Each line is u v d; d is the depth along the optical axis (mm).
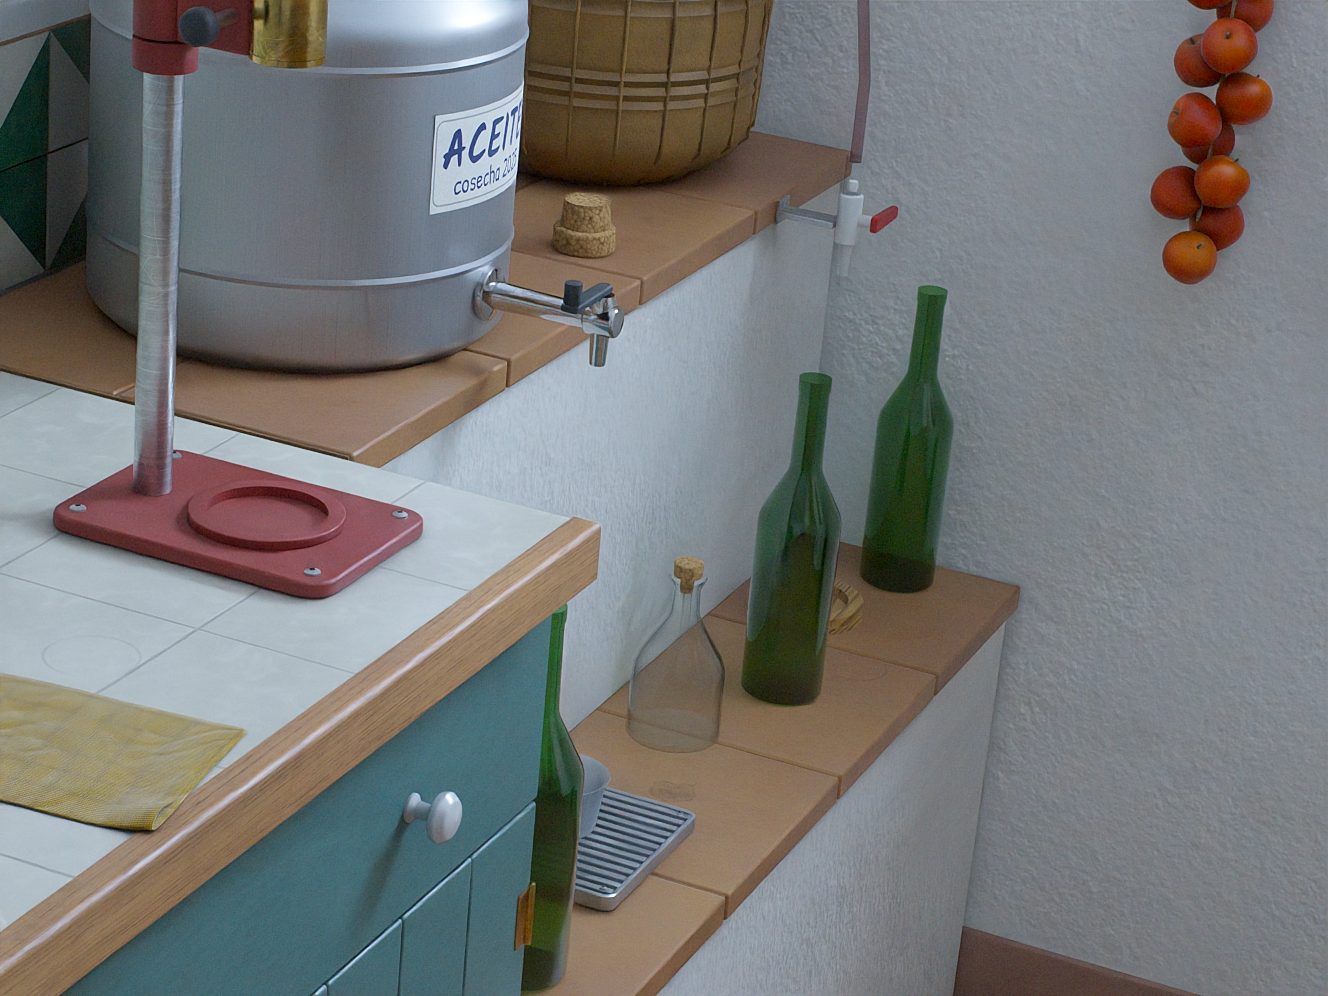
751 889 2614
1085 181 3046
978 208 3099
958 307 3140
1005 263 3105
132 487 2155
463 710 2129
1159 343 3067
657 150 2886
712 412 2955
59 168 2562
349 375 2423
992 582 3194
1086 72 3011
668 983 2508
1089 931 3301
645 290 2708
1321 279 2981
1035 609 3210
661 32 2836
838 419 3233
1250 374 3039
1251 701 3145
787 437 3165
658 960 2458
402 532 2126
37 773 1790
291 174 2343
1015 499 3180
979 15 3037
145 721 1858
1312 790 3149
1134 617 3168
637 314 2731
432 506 2202
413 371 2444
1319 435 3030
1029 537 3187
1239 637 3129
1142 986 3285
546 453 2621
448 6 2355
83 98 2571
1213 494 3093
